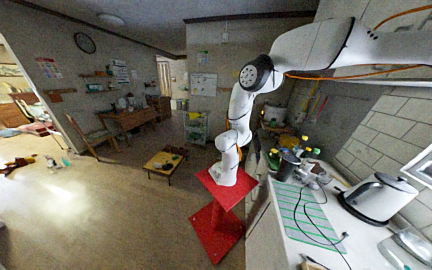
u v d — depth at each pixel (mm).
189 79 2153
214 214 983
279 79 388
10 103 2868
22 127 2657
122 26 1931
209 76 2015
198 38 1782
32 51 1347
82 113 1992
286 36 289
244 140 595
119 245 976
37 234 991
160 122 3791
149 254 938
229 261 922
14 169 1675
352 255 377
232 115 519
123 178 1658
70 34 1641
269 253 529
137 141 2634
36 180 1522
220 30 1653
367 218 471
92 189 1460
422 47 198
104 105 2332
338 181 693
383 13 405
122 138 2626
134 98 2829
